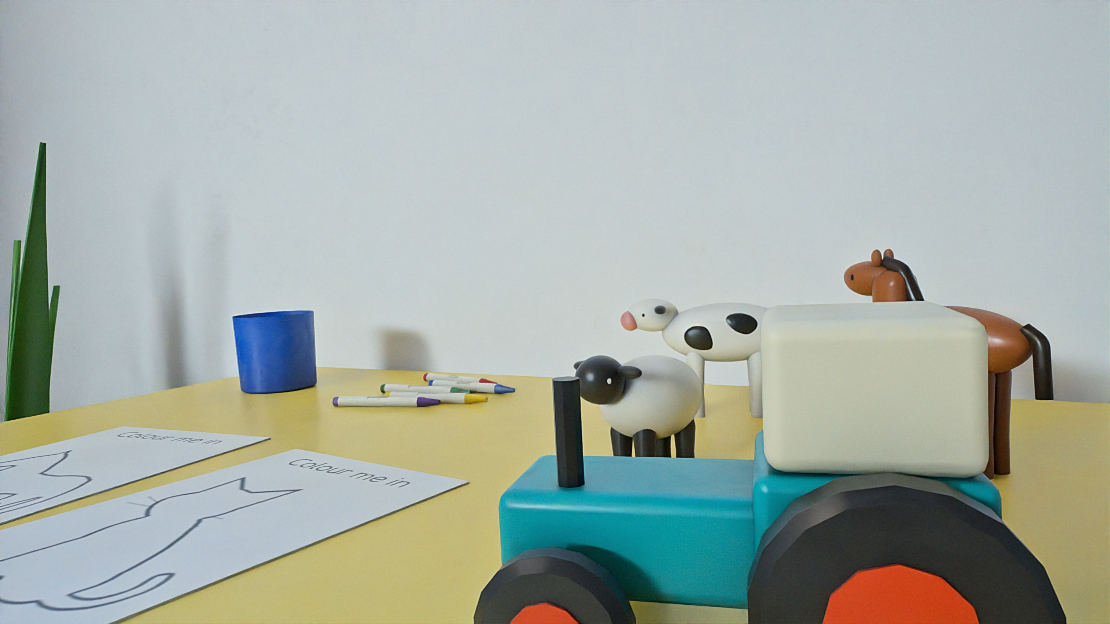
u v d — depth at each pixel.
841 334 0.185
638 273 0.698
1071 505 0.333
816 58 0.606
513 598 0.196
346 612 0.265
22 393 0.859
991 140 0.554
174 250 1.020
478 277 0.785
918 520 0.166
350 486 0.405
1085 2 0.521
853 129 0.597
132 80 1.026
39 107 1.137
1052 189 0.539
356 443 0.503
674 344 0.527
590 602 0.191
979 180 0.560
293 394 0.699
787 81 0.618
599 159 0.705
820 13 0.601
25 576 0.310
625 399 0.372
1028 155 0.544
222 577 0.297
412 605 0.267
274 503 0.384
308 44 0.867
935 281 0.580
